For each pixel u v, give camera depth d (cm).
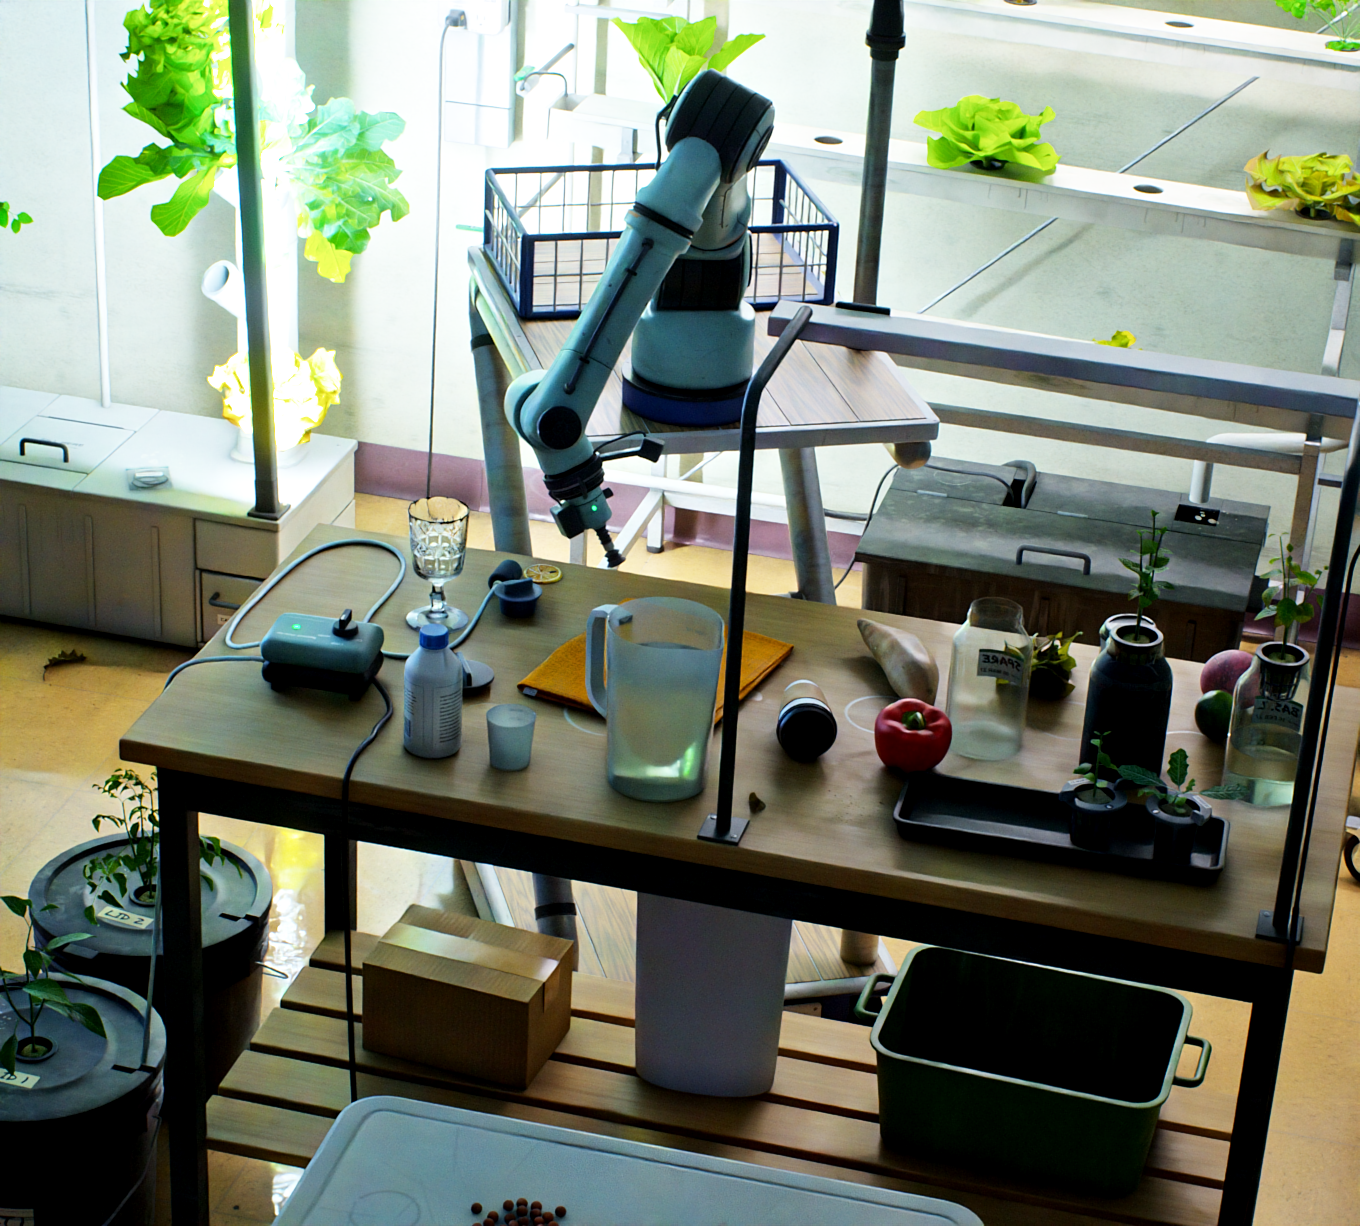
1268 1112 323.1
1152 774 324.7
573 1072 380.7
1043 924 316.7
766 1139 370.3
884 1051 361.9
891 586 505.9
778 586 560.3
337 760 334.4
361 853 470.1
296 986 394.4
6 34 565.9
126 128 568.0
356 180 499.1
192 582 518.8
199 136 488.4
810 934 429.6
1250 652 546.1
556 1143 285.1
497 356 429.5
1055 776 339.3
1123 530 516.2
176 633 524.0
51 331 590.7
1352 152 512.4
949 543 508.1
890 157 495.3
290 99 495.3
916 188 495.3
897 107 529.0
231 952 400.4
